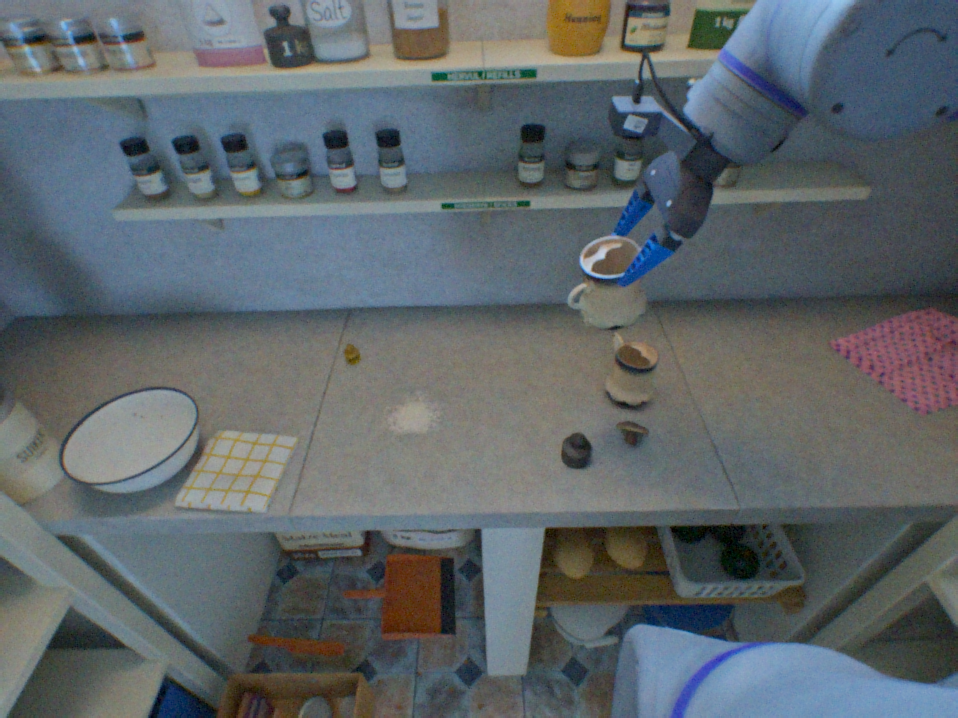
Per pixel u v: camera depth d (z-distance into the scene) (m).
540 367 1.017
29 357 1.088
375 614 1.554
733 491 0.797
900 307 1.123
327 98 0.881
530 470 0.836
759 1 0.440
